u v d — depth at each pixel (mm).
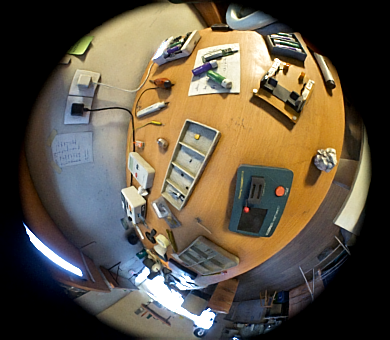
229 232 154
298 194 84
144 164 220
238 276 1007
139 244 591
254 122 103
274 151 98
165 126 181
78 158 158
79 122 120
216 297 673
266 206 97
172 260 304
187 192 179
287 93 58
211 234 176
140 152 246
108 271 276
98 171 239
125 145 308
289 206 94
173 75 144
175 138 174
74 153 141
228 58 82
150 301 568
